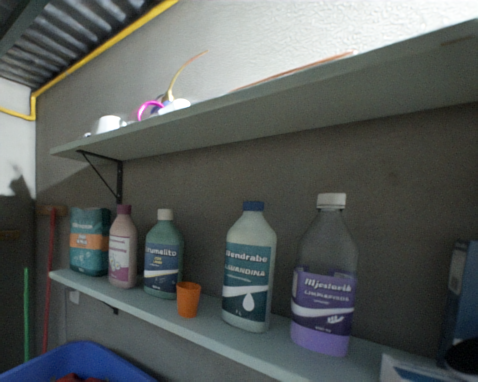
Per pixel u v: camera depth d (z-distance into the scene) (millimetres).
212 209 630
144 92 772
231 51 581
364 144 429
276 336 438
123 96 838
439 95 332
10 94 1203
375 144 419
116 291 649
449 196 367
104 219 765
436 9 368
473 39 228
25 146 1282
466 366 261
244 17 557
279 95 347
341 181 452
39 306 1366
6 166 1216
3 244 1236
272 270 438
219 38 599
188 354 699
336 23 448
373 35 416
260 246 427
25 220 1316
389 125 407
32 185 1330
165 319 491
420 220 388
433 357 384
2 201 1215
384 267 418
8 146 1215
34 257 1374
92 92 956
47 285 1144
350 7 434
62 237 1161
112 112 880
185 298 492
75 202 1071
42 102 1244
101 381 652
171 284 587
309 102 366
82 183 1028
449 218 368
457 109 359
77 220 812
